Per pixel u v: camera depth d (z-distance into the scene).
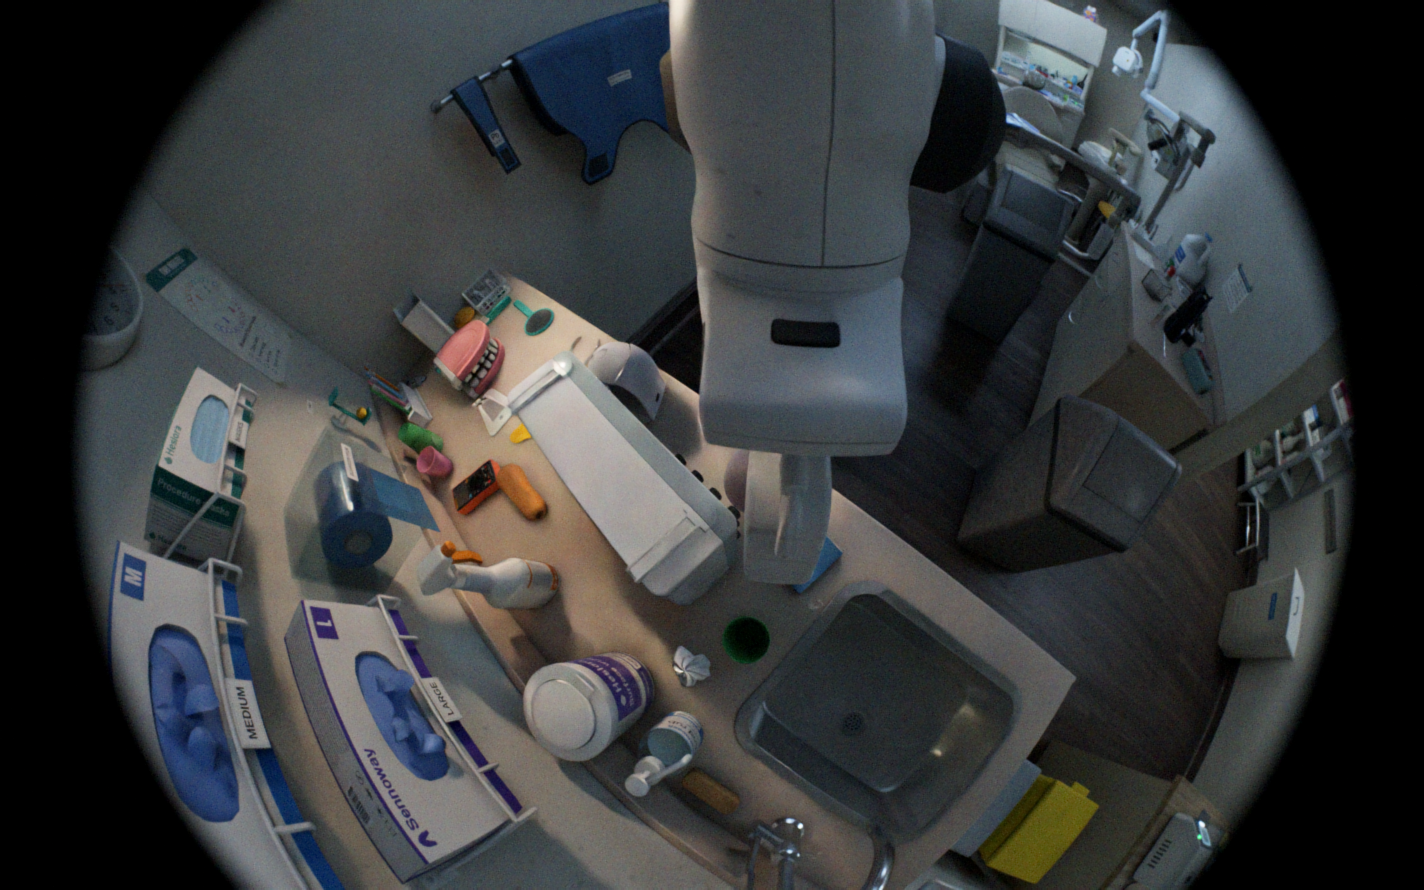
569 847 0.240
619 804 0.359
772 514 0.143
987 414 1.433
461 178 0.702
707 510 0.388
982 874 0.483
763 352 0.108
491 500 0.683
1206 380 0.409
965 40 1.909
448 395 0.828
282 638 0.170
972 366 1.530
